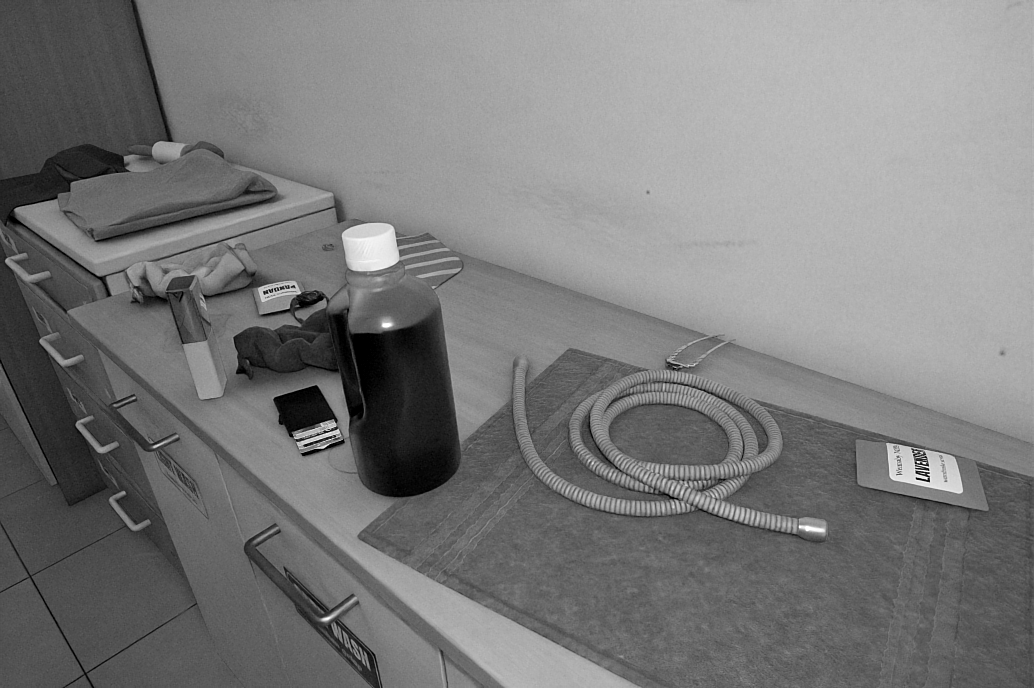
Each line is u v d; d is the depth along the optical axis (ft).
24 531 5.879
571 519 1.854
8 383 5.480
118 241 3.623
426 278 3.322
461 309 3.040
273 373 2.607
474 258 3.569
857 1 1.987
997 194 1.934
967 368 2.171
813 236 2.353
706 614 1.567
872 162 2.131
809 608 1.568
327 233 3.999
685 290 2.808
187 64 5.112
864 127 2.108
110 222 3.792
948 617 1.529
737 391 2.386
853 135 2.139
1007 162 1.888
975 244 2.021
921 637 1.487
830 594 1.600
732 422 2.145
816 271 2.394
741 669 1.441
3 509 6.138
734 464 1.896
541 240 3.267
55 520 5.991
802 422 2.201
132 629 4.947
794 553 1.716
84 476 6.167
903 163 2.071
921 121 1.995
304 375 2.586
